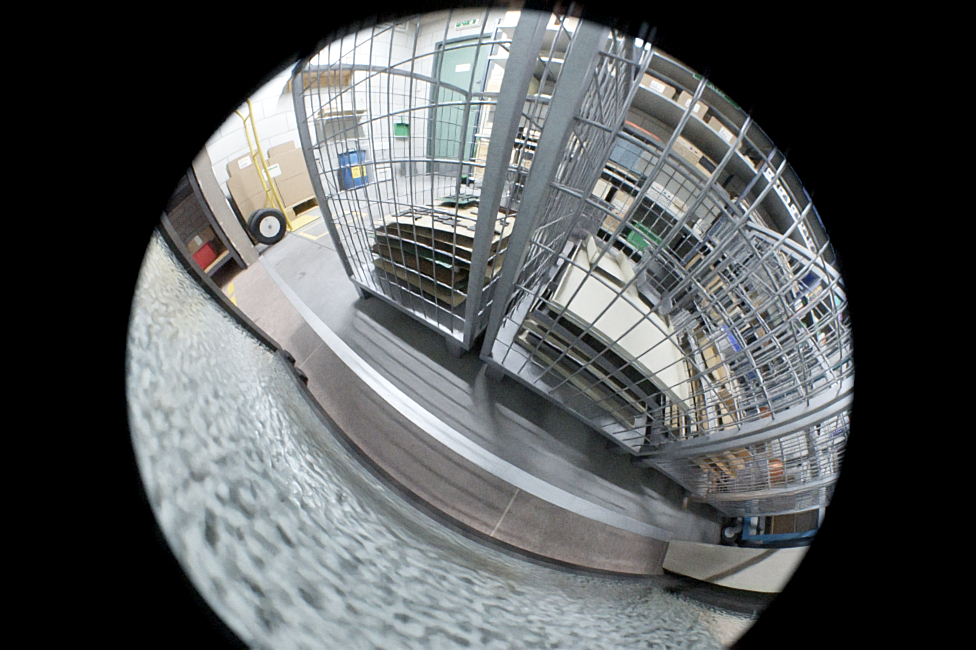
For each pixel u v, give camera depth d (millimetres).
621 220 82
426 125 994
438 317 345
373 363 353
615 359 275
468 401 359
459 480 289
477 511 268
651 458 280
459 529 214
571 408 310
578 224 919
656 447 254
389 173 1312
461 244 260
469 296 226
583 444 359
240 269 392
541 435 354
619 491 318
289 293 385
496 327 249
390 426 306
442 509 259
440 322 340
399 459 284
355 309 406
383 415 312
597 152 142
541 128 78
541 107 156
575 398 321
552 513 283
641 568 217
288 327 337
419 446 302
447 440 316
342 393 309
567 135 52
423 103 700
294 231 607
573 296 155
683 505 308
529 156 914
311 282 425
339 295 418
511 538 251
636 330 253
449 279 306
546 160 70
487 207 119
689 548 182
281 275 418
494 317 234
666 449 229
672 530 268
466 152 1298
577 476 324
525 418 365
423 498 262
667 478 347
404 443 298
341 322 380
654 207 897
